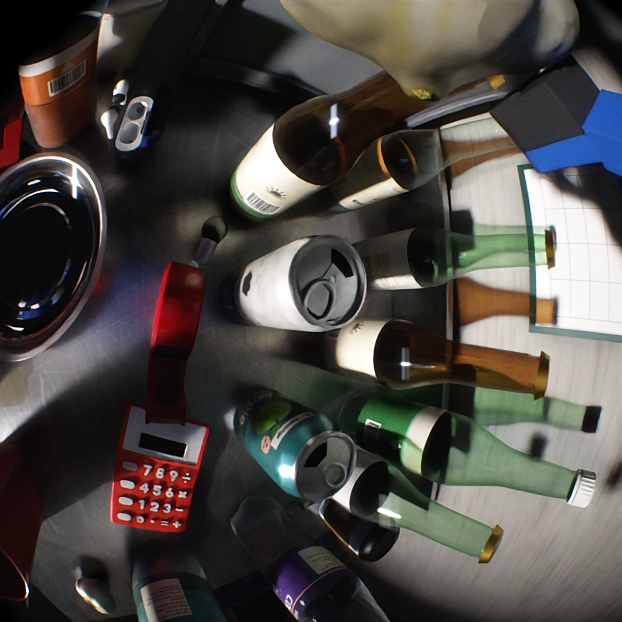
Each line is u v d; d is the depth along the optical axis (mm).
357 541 250
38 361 100
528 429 271
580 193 161
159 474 175
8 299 69
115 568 130
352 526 266
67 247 102
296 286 112
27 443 88
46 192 74
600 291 172
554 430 244
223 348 217
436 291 317
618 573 128
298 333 270
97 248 115
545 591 220
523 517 273
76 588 77
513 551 279
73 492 116
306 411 184
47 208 79
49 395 108
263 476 257
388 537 259
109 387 148
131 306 156
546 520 244
